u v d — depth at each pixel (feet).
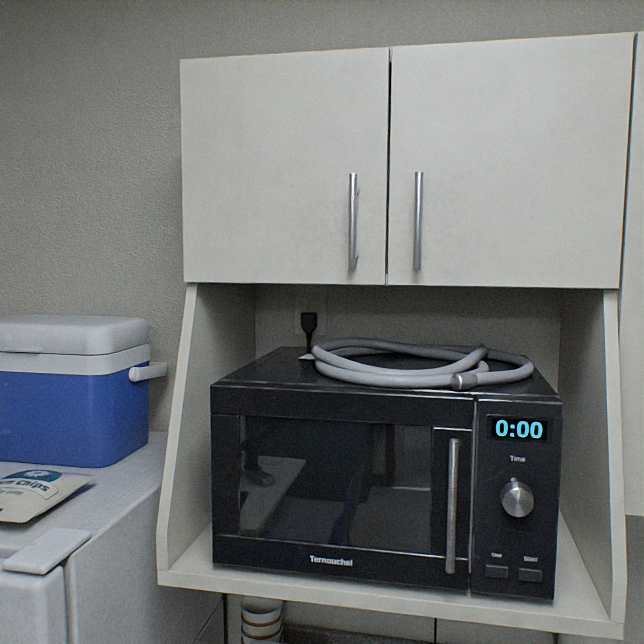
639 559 3.953
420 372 2.924
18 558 2.441
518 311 3.936
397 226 2.959
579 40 2.715
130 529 3.037
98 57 4.313
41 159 4.484
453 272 2.930
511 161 2.825
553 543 2.645
